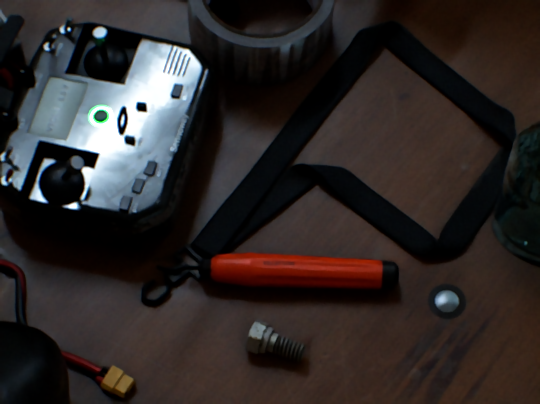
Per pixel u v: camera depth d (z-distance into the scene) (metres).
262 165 0.926
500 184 0.924
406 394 0.866
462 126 0.944
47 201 0.876
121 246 0.889
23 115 0.887
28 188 0.879
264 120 0.942
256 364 0.871
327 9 0.919
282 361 0.873
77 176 0.875
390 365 0.873
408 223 0.911
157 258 0.899
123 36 0.922
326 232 0.909
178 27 0.972
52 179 0.872
